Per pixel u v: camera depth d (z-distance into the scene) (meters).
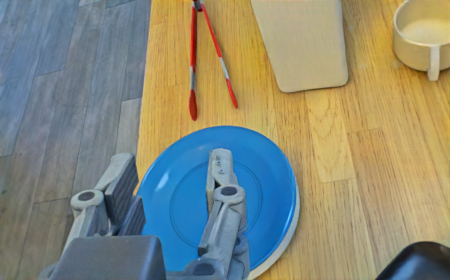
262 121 0.592
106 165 1.845
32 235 1.768
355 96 0.569
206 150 0.553
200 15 0.745
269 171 0.508
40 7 2.651
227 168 0.240
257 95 0.618
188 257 0.484
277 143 0.567
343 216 0.491
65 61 2.300
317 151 0.544
